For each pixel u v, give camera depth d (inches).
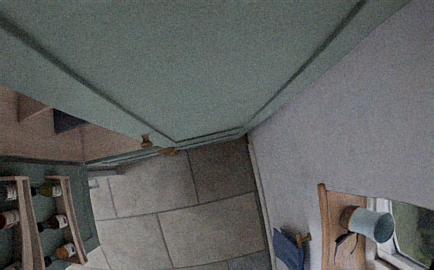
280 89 18.48
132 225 62.32
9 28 3.59
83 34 5.58
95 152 40.43
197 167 65.06
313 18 7.52
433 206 8.45
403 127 9.62
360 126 15.65
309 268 29.75
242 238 62.01
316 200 27.14
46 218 22.80
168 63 9.49
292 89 18.29
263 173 56.06
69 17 4.46
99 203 63.12
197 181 64.48
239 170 64.97
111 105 11.86
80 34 5.50
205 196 63.87
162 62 9.24
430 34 7.25
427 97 7.81
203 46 8.71
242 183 64.43
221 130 37.95
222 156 65.54
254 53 10.39
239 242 61.82
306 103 25.70
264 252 61.20
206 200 63.70
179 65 9.97
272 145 43.67
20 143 20.30
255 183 64.43
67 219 24.66
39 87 6.79
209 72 11.66
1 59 4.21
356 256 22.13
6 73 4.81
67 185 27.18
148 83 11.10
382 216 16.24
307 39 9.57
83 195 37.02
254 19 7.33
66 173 32.20
